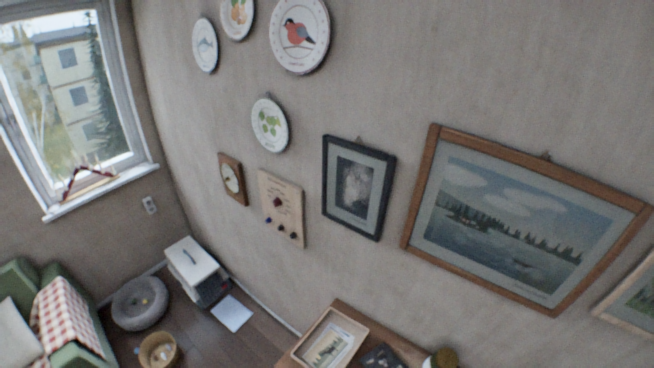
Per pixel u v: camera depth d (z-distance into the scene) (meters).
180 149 1.290
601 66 0.227
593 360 0.384
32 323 0.780
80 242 1.205
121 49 1.070
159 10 0.821
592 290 0.347
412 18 0.359
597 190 0.282
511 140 0.357
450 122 0.409
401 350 0.753
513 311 0.485
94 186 1.237
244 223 1.142
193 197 1.513
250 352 1.375
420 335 0.735
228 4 0.570
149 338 1.245
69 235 1.131
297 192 0.739
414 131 0.458
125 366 1.121
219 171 1.062
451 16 0.323
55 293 0.885
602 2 0.189
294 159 0.706
